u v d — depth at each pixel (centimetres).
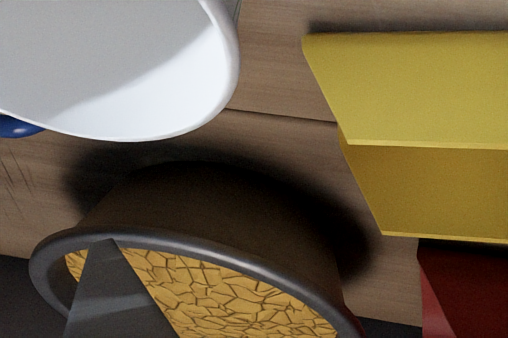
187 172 43.2
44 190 51.1
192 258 41.7
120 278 5.7
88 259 6.1
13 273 62.0
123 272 5.8
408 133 29.6
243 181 43.0
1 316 60.4
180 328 48.9
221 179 42.8
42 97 22.3
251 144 42.0
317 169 42.4
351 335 42.1
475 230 33.7
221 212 41.0
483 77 29.9
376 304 53.4
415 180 35.6
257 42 35.6
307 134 40.2
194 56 21.7
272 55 36.1
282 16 34.0
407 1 31.8
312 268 41.7
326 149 40.8
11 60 22.3
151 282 44.4
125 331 5.1
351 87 31.3
